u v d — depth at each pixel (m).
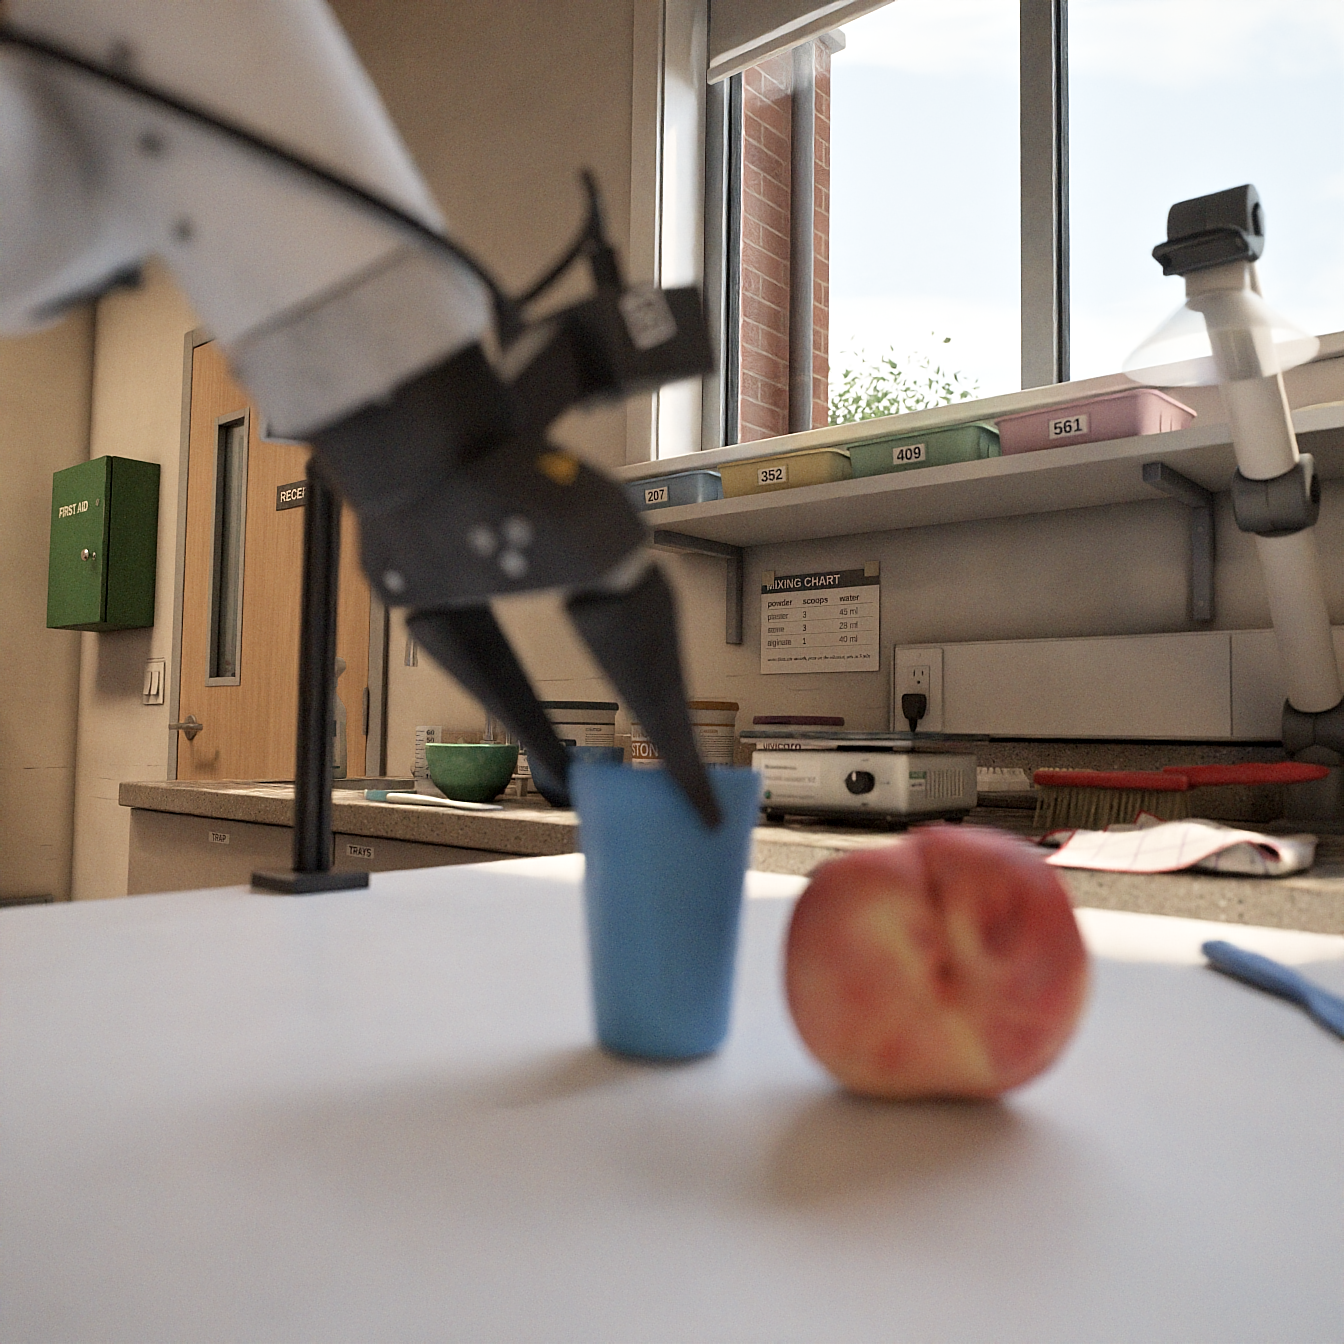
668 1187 0.286
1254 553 1.373
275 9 0.291
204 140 0.289
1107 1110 0.350
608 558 0.321
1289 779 1.051
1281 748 1.325
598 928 0.398
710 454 1.884
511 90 2.319
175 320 3.229
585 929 0.413
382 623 2.492
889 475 1.428
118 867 3.290
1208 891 0.790
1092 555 1.501
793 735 1.206
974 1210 0.274
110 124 0.292
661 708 0.352
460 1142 0.315
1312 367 1.331
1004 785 1.340
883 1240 0.257
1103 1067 0.396
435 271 0.321
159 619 3.200
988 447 1.408
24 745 3.401
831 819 1.283
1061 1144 0.320
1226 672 1.345
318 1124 0.327
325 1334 0.214
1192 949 0.622
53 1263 0.240
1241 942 0.646
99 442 3.518
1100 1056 0.410
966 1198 0.282
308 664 0.808
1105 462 1.264
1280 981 0.504
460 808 1.371
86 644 3.506
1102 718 1.437
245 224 0.297
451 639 0.405
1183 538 1.427
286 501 2.770
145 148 0.288
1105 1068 0.395
